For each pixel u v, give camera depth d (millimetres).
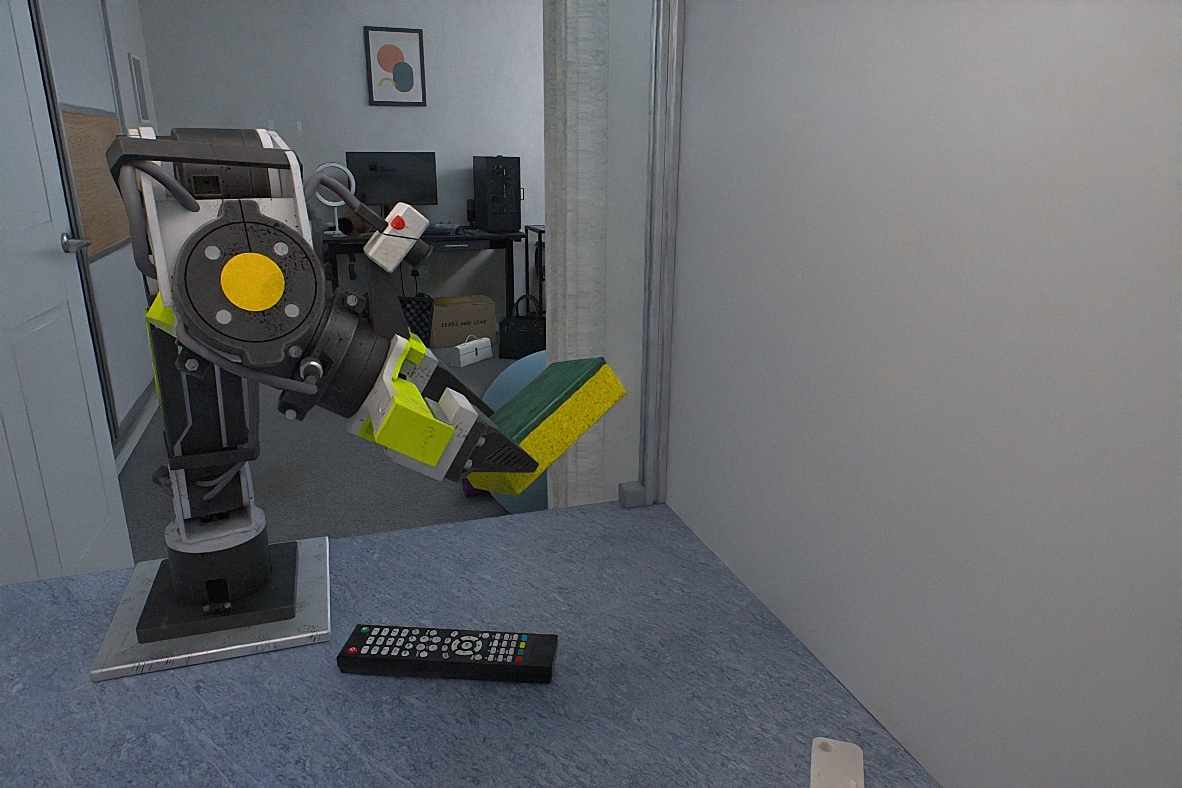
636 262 1315
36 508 1722
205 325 332
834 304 671
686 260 943
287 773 605
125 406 3341
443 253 5247
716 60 830
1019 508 504
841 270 658
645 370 1025
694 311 934
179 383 666
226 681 709
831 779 591
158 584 814
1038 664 500
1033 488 492
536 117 5192
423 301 4554
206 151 368
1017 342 494
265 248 346
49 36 2800
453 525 1005
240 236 341
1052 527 481
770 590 820
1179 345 399
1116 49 417
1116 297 429
